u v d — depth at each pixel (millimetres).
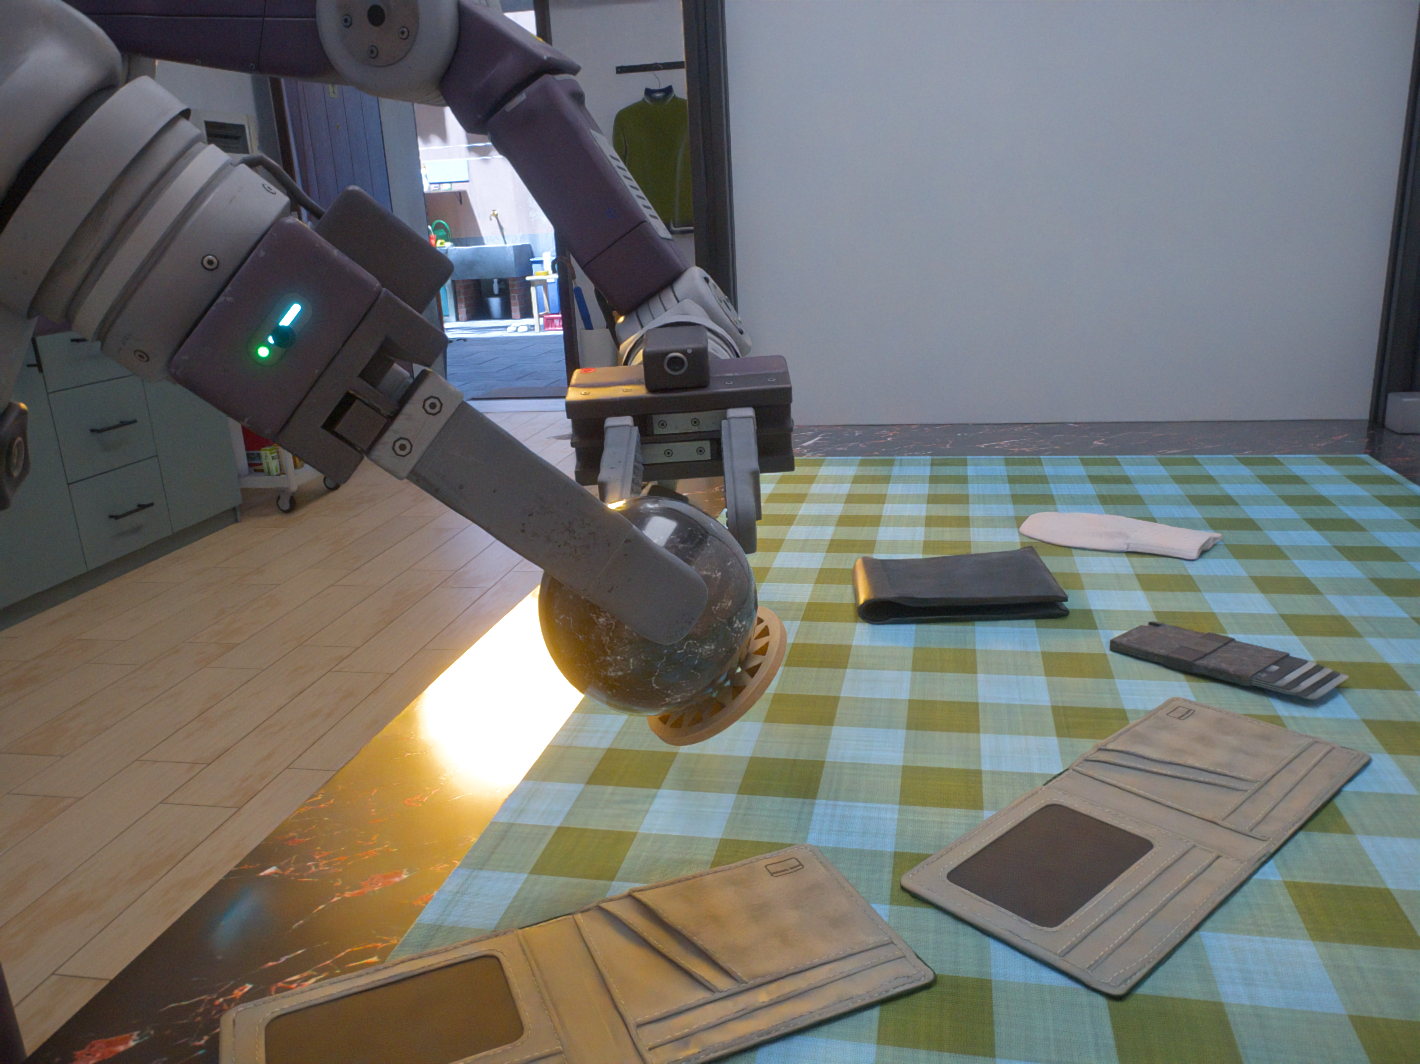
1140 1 1099
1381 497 874
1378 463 978
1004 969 362
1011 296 1207
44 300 271
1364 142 1092
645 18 5333
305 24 659
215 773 2124
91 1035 356
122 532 3392
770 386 525
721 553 349
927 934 381
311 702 2424
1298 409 1177
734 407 528
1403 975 349
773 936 379
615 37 5386
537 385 7020
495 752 533
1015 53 1136
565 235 650
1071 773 478
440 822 473
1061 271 1188
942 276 1216
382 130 5744
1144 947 365
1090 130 1142
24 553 3024
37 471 3066
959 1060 324
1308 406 1174
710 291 654
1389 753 484
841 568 773
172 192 267
